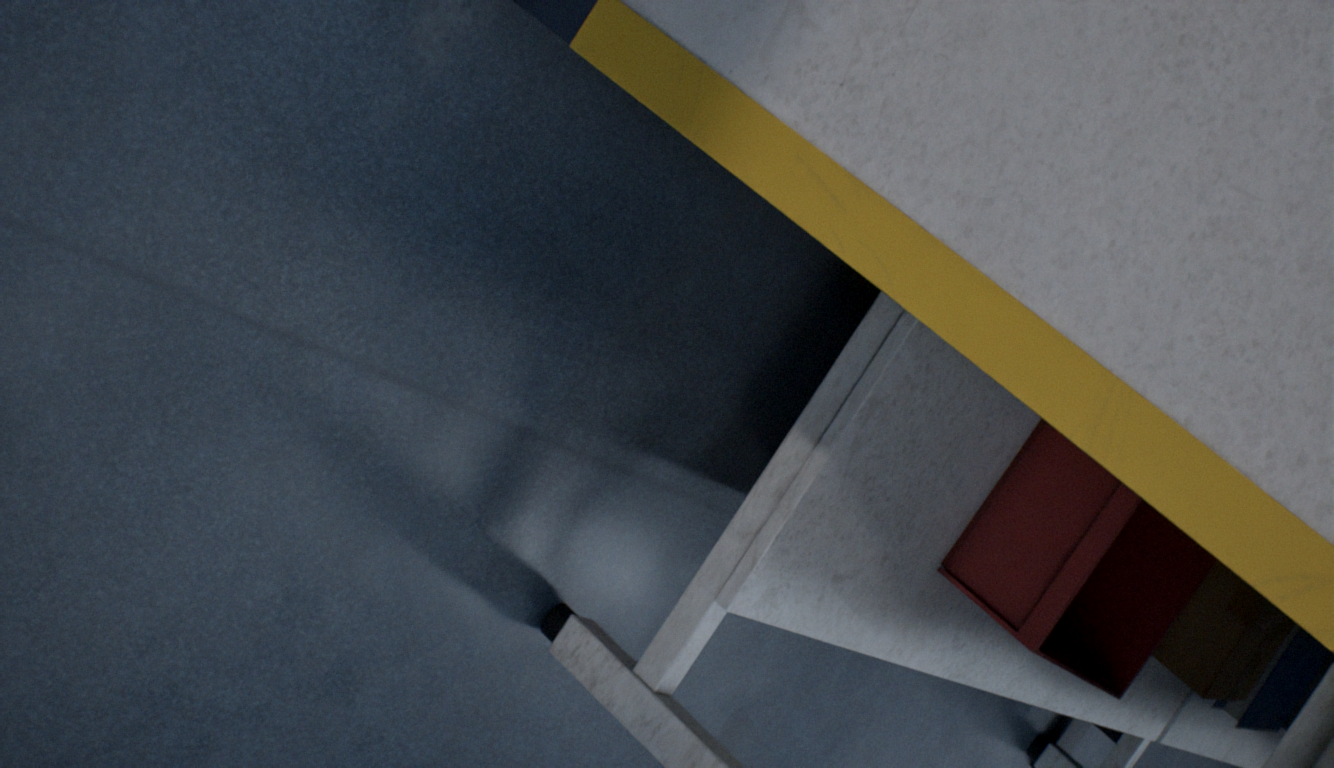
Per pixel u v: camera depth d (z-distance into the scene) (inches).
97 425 73.29
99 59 65.15
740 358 100.01
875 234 66.90
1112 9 64.67
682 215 91.01
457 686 97.78
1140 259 62.66
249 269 74.70
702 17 71.82
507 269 84.76
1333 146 60.43
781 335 101.46
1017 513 106.80
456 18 75.43
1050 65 65.31
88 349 71.16
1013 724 149.85
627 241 89.28
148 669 81.89
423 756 98.85
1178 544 117.78
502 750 103.46
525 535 95.27
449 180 79.66
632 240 89.49
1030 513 106.49
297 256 76.07
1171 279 62.07
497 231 83.13
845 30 69.06
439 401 86.09
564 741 107.16
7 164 64.66
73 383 71.46
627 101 84.51
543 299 87.37
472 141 79.42
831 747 130.05
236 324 75.66
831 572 100.33
